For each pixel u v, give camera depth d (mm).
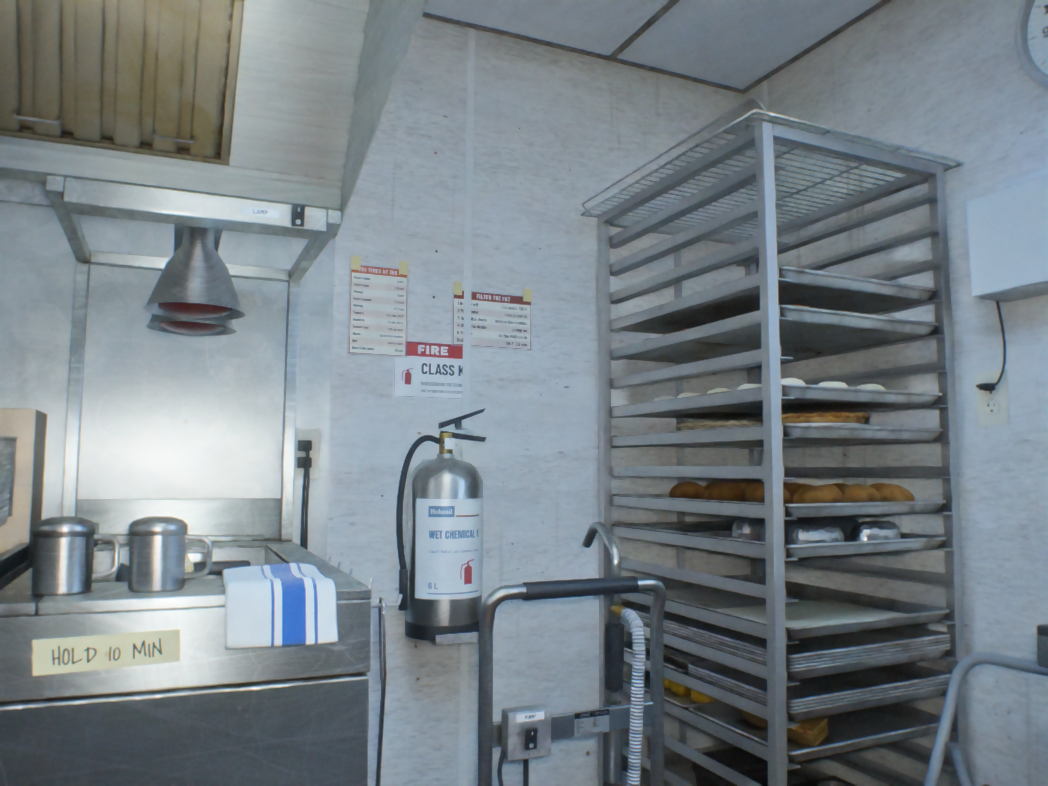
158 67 1618
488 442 2045
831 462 2099
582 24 2104
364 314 1940
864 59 2043
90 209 1214
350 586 1063
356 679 1036
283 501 1704
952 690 1475
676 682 1773
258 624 961
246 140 1747
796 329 1658
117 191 1210
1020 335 1632
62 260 1683
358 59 1736
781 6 2003
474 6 2023
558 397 2137
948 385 1702
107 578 1506
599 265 2128
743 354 1615
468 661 1975
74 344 1566
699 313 1889
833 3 1985
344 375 1910
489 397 2056
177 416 1752
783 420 1687
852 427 1580
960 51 1781
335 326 1911
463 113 2094
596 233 2227
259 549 1623
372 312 1949
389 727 1882
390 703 1888
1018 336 1636
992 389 1671
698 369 1752
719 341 1821
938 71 1835
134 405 1718
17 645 885
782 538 1483
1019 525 1615
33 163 1608
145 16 1576
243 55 1657
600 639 2039
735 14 2045
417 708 1913
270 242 1865
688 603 1760
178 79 1642
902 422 1897
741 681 1696
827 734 1625
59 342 1668
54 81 1568
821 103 2180
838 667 1526
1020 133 1644
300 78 1717
